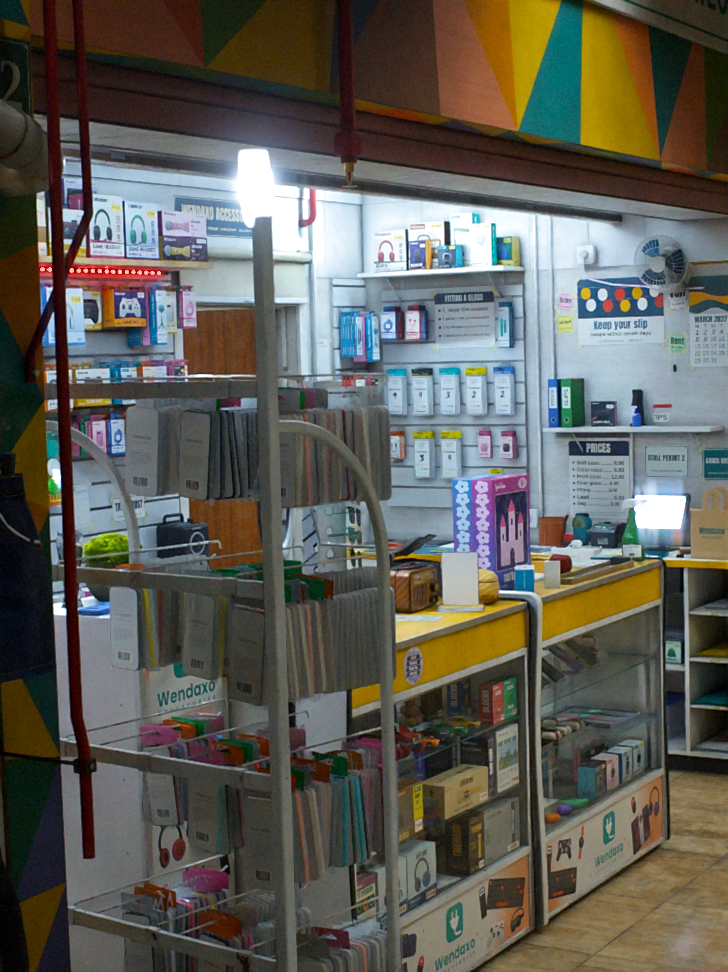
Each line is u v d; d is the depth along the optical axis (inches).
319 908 181.81
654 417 308.41
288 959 122.88
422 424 337.59
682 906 226.48
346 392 133.24
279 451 120.81
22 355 125.66
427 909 193.57
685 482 311.42
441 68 177.67
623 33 217.24
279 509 120.93
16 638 115.87
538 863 217.01
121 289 278.59
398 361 338.65
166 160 200.86
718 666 306.81
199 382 124.05
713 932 216.02
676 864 244.88
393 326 334.13
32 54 132.82
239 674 126.41
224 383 122.48
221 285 300.15
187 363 333.59
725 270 304.46
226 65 146.19
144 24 136.83
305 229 324.54
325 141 168.01
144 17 136.81
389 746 131.60
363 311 341.42
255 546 329.19
